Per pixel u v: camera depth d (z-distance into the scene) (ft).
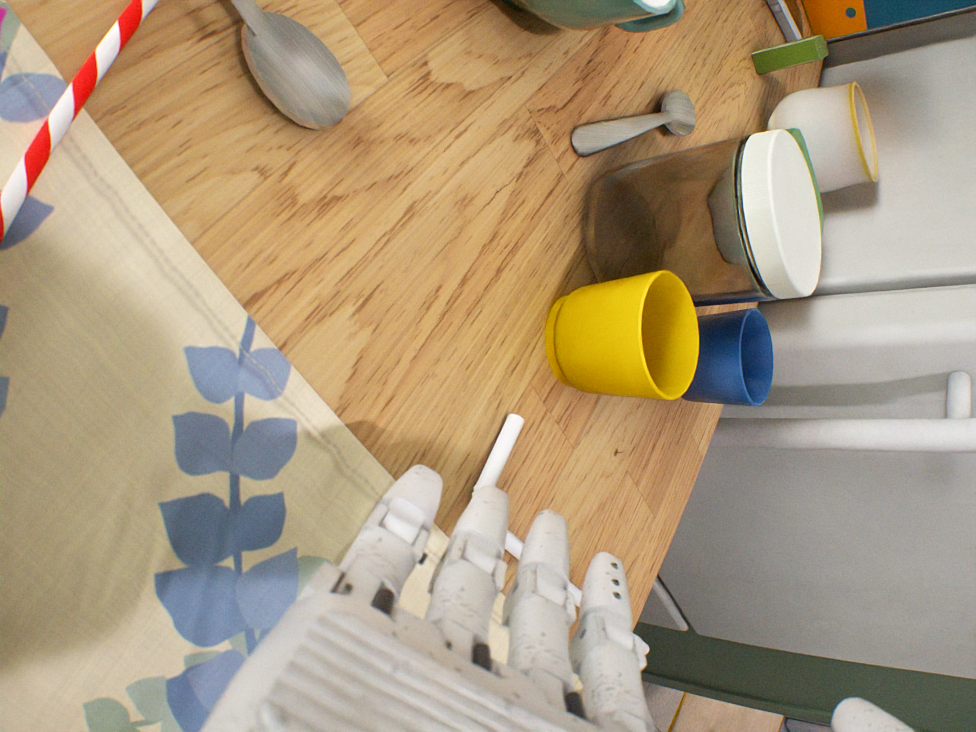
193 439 0.534
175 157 0.528
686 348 0.893
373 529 0.441
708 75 1.379
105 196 0.481
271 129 0.598
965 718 2.855
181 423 0.526
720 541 2.219
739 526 2.088
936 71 1.927
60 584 0.440
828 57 2.492
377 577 0.383
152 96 0.510
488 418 0.804
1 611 0.402
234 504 0.558
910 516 1.608
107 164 0.481
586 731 0.297
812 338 1.401
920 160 1.620
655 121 1.064
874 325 1.304
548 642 0.421
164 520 0.510
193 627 0.520
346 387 0.656
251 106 0.582
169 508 0.514
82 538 0.457
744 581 2.344
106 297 0.482
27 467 0.429
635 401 1.059
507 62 0.858
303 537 0.608
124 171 0.492
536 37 0.910
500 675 0.323
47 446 0.442
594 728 0.309
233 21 0.565
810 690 3.545
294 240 0.617
